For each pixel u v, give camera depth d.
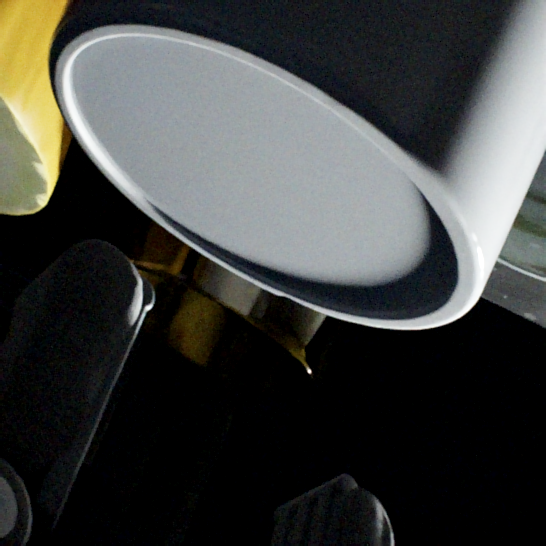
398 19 0.171
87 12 0.184
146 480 1.914
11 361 0.124
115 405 1.440
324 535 0.150
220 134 0.201
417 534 5.561
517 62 0.186
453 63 0.176
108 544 1.877
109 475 1.601
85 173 2.095
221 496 2.241
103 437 1.427
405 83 0.171
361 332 3.324
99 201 2.077
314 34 0.168
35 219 2.064
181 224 0.249
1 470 0.113
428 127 0.173
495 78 0.182
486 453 3.794
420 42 0.173
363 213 0.201
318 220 0.213
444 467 4.205
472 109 0.179
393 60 0.171
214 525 2.290
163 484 1.912
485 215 0.187
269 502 3.793
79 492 1.568
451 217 0.183
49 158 0.267
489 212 0.188
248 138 0.197
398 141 0.171
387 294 0.228
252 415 2.251
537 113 0.196
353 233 0.210
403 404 3.750
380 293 0.229
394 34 0.171
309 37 0.167
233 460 2.221
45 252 2.043
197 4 0.170
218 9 0.169
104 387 0.129
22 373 0.122
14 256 2.040
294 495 6.197
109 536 1.881
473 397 3.355
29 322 0.130
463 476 4.192
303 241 0.225
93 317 0.131
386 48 0.170
